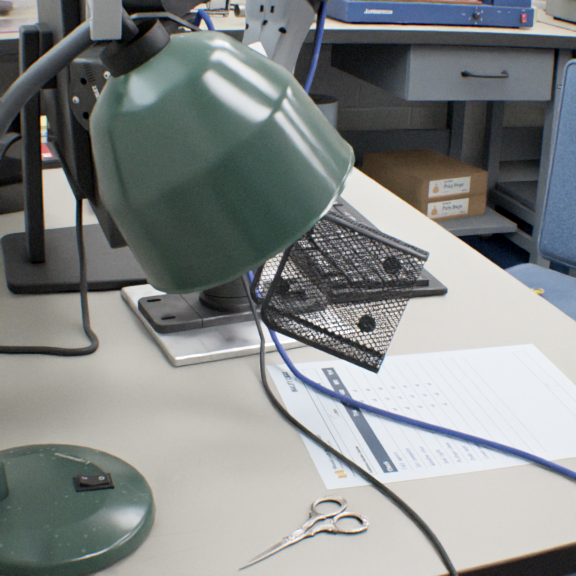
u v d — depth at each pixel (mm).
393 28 2513
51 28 1033
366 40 2486
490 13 2648
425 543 680
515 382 918
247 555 662
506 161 3663
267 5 976
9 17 2634
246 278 999
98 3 562
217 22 2496
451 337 1012
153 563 648
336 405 868
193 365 933
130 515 669
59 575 617
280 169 577
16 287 1071
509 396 891
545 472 770
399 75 2651
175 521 696
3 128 579
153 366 928
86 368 918
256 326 998
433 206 3042
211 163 562
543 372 939
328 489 743
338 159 611
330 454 791
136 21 796
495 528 697
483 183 3114
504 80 2687
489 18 2653
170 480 747
